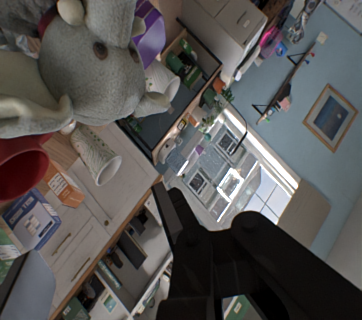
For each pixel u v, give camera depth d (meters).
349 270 1.741
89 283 1.572
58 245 1.476
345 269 1.778
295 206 2.071
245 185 2.215
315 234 2.014
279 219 2.039
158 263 1.893
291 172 2.163
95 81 0.166
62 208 1.528
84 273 1.438
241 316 1.628
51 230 0.442
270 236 0.058
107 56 0.168
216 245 0.068
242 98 2.316
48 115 0.139
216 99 1.891
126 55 0.177
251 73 2.389
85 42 0.160
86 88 0.165
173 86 0.540
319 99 2.351
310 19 2.597
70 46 0.157
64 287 1.426
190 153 2.101
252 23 1.790
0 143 0.244
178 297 0.052
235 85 2.343
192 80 2.120
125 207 1.560
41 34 0.182
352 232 1.957
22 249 1.456
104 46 0.167
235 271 0.063
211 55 1.938
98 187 1.583
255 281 0.065
